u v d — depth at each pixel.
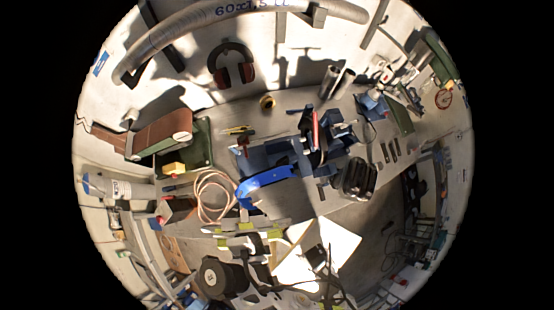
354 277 1.007
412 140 0.589
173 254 0.985
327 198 0.519
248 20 0.256
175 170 0.451
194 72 0.390
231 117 0.615
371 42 0.342
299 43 0.388
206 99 0.571
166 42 0.114
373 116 0.610
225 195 0.525
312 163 0.470
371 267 1.023
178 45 0.243
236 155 0.548
